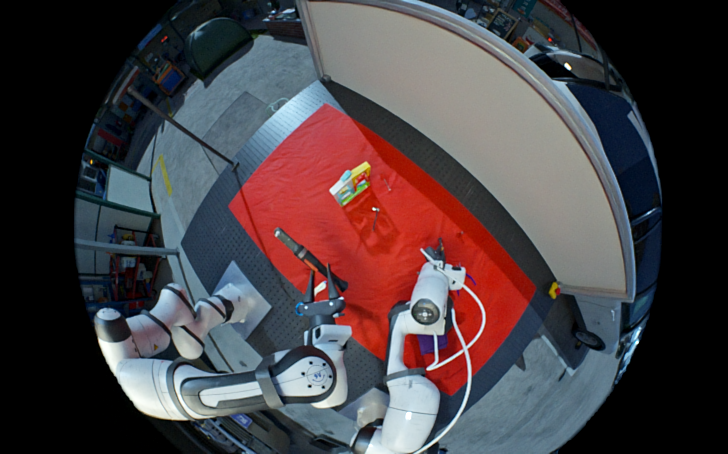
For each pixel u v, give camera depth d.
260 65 1.796
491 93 0.356
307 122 0.770
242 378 0.145
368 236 0.701
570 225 0.411
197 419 0.066
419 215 0.709
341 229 0.705
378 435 0.230
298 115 0.778
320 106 0.783
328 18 0.393
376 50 0.474
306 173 0.736
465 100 0.449
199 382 0.102
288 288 0.678
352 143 0.751
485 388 0.592
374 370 0.632
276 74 1.738
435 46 0.337
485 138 0.517
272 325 0.659
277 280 0.682
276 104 1.653
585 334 0.933
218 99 1.731
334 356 0.317
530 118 0.316
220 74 1.844
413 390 0.266
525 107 0.303
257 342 0.644
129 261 0.823
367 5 0.286
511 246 0.689
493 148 0.523
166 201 1.540
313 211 0.715
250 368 1.294
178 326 0.283
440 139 0.706
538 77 0.187
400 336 0.421
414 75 0.494
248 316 0.644
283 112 0.784
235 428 0.602
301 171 0.737
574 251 0.446
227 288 0.618
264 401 0.138
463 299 0.665
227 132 1.626
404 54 0.430
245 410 0.114
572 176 0.305
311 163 0.741
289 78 1.713
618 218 0.164
